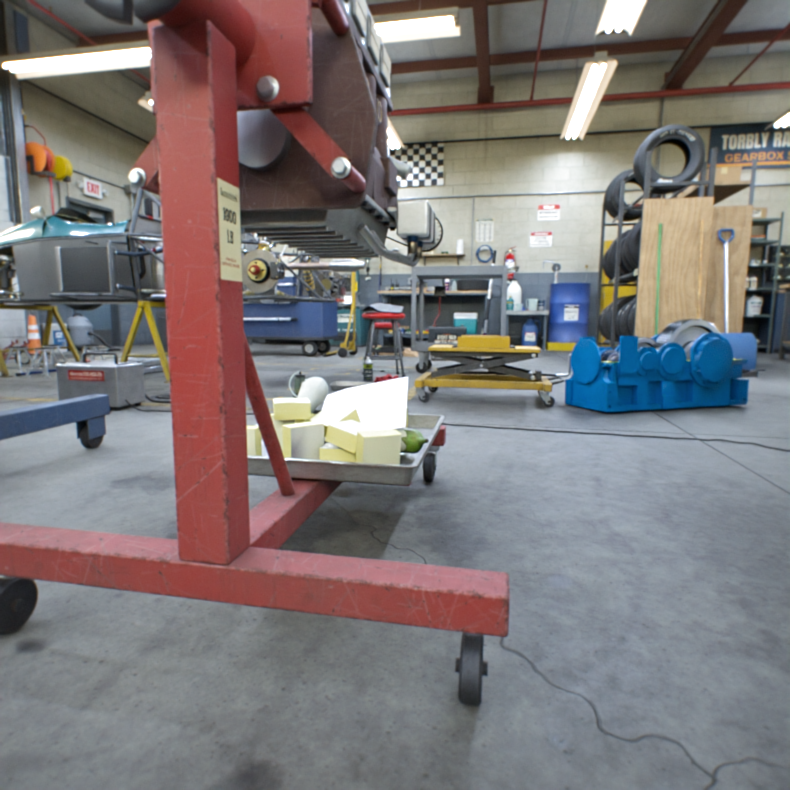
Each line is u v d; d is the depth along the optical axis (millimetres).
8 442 1885
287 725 584
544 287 8506
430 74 8194
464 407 2714
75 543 700
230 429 630
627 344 2528
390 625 776
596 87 6261
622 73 7885
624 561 989
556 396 3132
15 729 575
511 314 8233
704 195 5170
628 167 8035
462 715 601
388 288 8980
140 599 842
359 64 723
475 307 8765
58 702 616
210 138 572
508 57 7552
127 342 3691
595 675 670
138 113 8454
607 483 1462
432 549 1034
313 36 730
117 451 1770
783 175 7648
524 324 8203
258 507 838
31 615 795
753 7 6340
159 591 663
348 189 748
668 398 2626
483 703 620
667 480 1494
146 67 7980
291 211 800
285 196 768
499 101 8274
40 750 548
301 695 630
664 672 677
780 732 579
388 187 1042
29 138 6532
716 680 662
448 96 8413
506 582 605
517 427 2217
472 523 1167
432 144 8545
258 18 645
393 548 1037
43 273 3861
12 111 6108
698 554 1021
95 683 648
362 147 737
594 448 1863
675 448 1872
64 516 1190
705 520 1196
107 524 1146
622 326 5184
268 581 630
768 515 1230
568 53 7393
